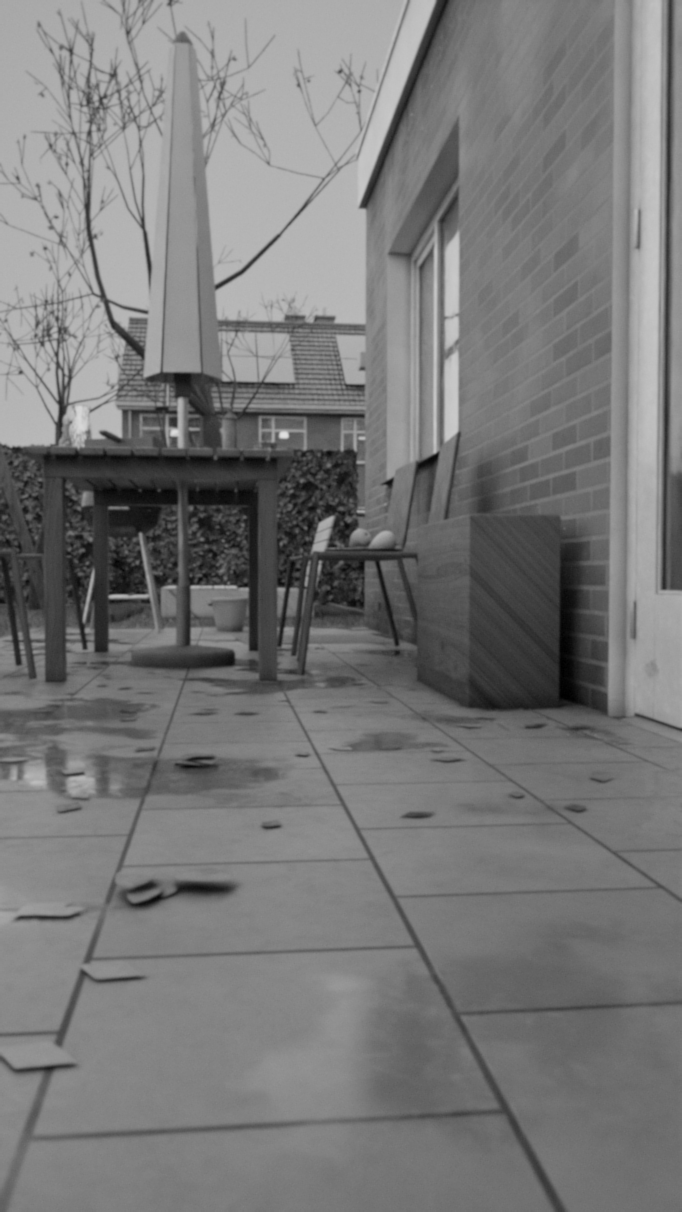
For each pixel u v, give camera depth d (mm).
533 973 902
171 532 11487
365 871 1212
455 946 968
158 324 3919
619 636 2539
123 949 958
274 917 1049
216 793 1643
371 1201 573
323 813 1507
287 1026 795
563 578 2873
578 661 2754
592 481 2647
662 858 1269
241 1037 776
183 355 3893
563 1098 686
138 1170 602
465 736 2228
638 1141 634
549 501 2994
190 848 1313
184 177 3917
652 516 2377
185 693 3024
